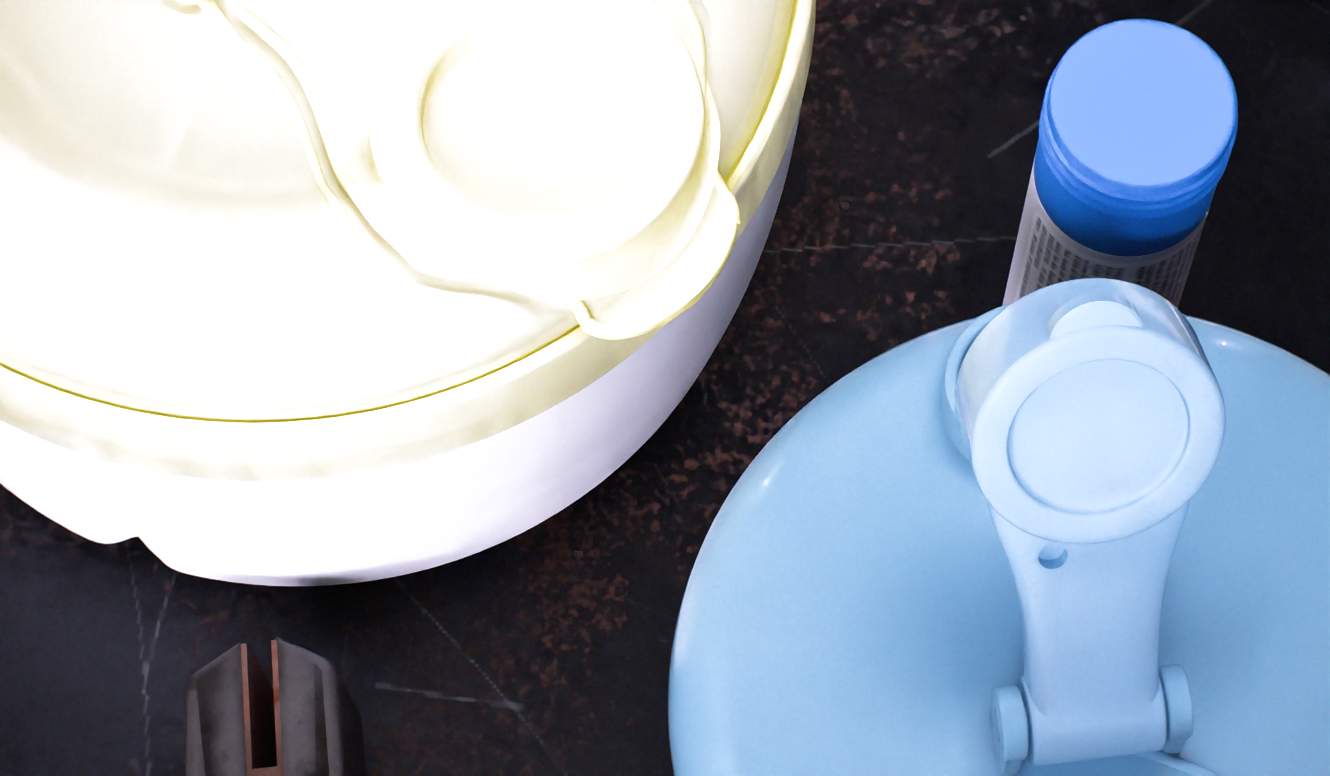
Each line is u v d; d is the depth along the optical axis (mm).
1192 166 507
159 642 578
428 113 508
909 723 481
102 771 570
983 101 615
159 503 529
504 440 523
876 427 497
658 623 581
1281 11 622
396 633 579
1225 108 510
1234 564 490
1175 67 512
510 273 498
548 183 504
